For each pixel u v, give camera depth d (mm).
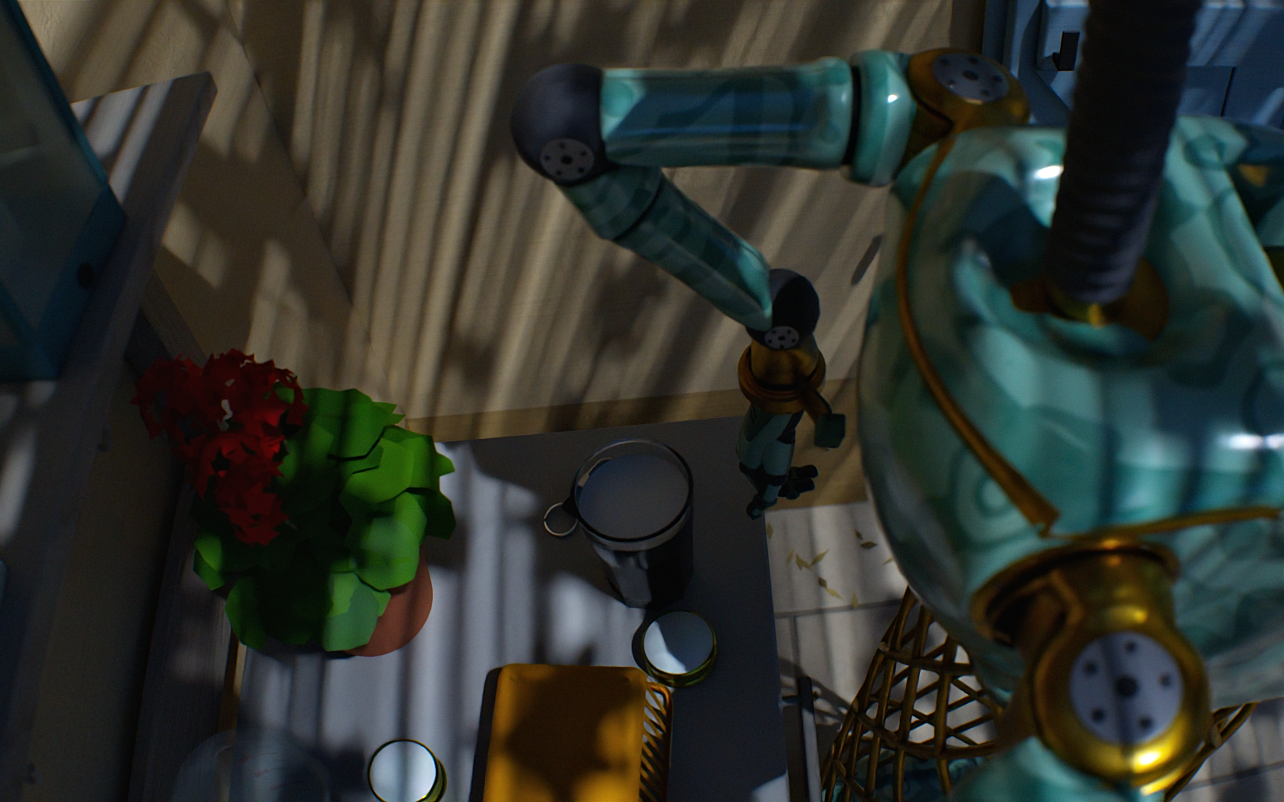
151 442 905
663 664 862
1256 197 532
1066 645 405
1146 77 367
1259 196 531
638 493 856
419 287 1487
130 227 602
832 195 1380
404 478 801
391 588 824
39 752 662
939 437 469
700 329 1575
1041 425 433
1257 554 438
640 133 627
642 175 668
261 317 1182
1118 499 415
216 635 918
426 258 1444
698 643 867
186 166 655
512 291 1501
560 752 773
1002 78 617
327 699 902
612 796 748
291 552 749
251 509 644
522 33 1174
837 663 1771
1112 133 390
